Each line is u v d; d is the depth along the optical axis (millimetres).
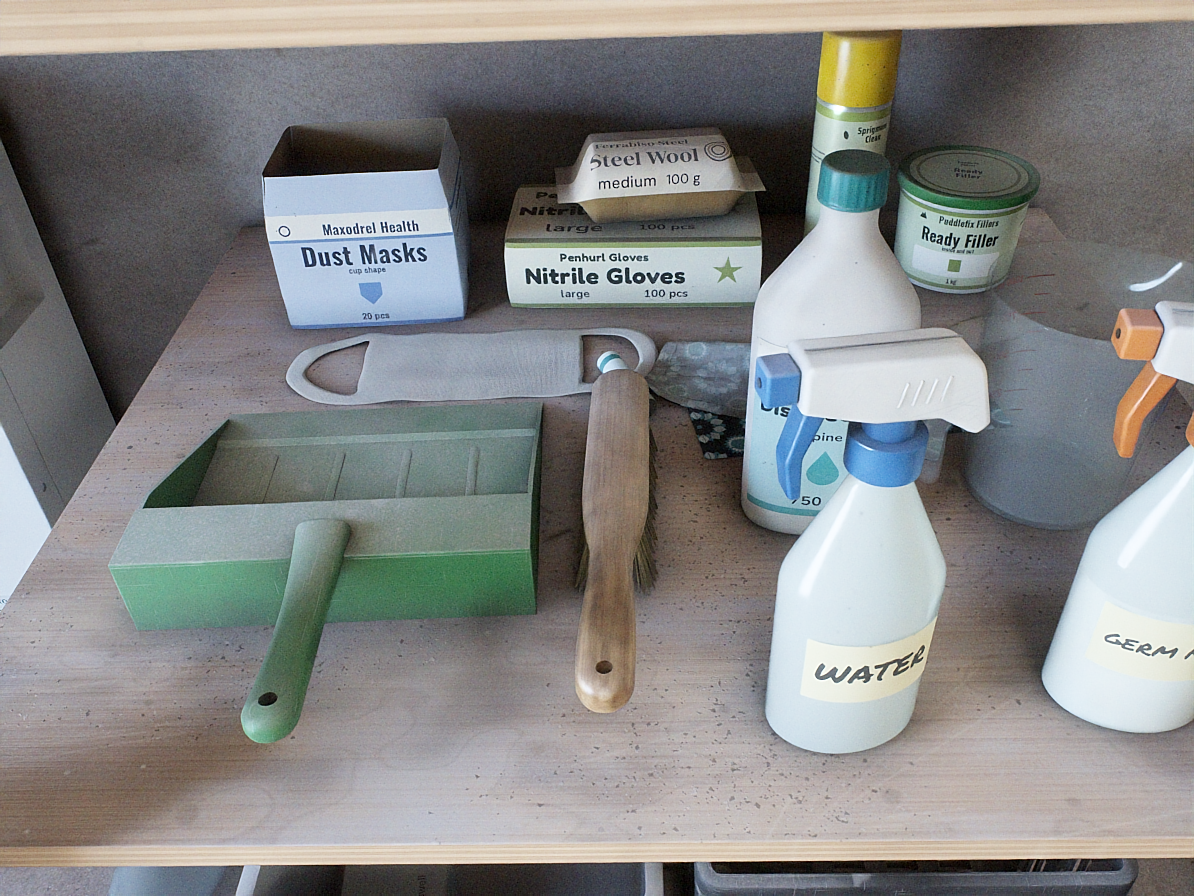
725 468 706
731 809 502
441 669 576
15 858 504
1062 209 1012
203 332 869
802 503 631
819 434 597
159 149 983
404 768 526
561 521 669
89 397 1092
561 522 669
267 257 973
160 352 1125
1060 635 526
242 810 510
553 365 812
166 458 735
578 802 508
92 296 1083
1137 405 433
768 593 614
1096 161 982
